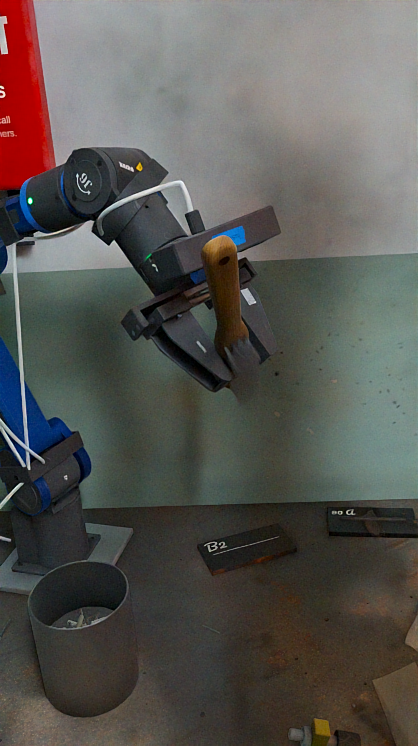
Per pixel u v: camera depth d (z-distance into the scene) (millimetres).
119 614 642
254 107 791
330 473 987
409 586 807
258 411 950
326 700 666
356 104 786
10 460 793
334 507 952
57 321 906
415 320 889
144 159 627
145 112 797
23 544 858
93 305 895
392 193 825
